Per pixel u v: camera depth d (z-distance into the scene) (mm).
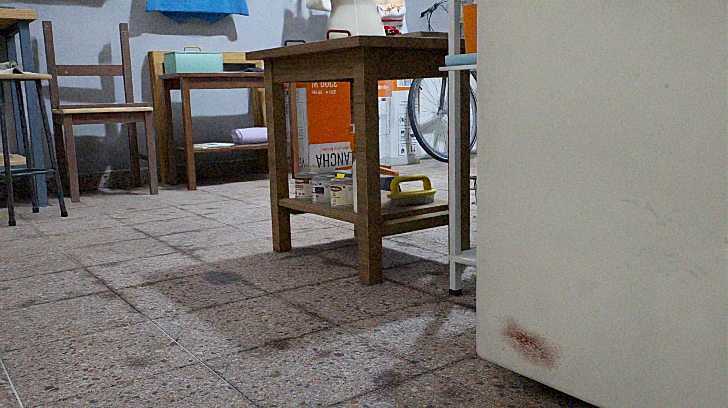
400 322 1412
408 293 1615
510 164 1000
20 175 2669
